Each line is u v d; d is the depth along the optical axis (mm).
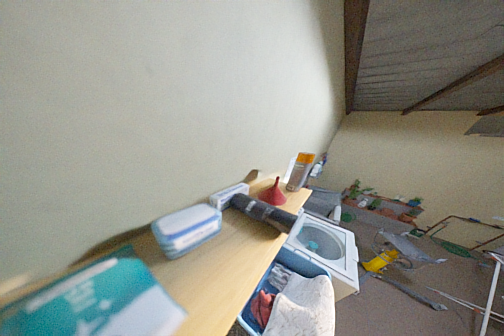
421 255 1154
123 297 140
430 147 1966
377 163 2399
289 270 765
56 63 120
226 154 355
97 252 216
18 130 120
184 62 193
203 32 195
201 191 343
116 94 156
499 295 1439
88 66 133
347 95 1413
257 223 327
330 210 1785
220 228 271
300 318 489
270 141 525
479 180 1824
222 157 348
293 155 882
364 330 1058
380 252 1761
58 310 125
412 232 2229
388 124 2130
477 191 1869
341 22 548
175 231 196
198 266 211
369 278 1477
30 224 149
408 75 1077
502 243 1915
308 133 933
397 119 2052
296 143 814
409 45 756
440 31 671
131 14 139
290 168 967
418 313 1205
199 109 242
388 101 1728
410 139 2052
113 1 128
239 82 285
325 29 471
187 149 259
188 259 220
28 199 141
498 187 1757
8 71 106
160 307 140
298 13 331
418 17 609
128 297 141
